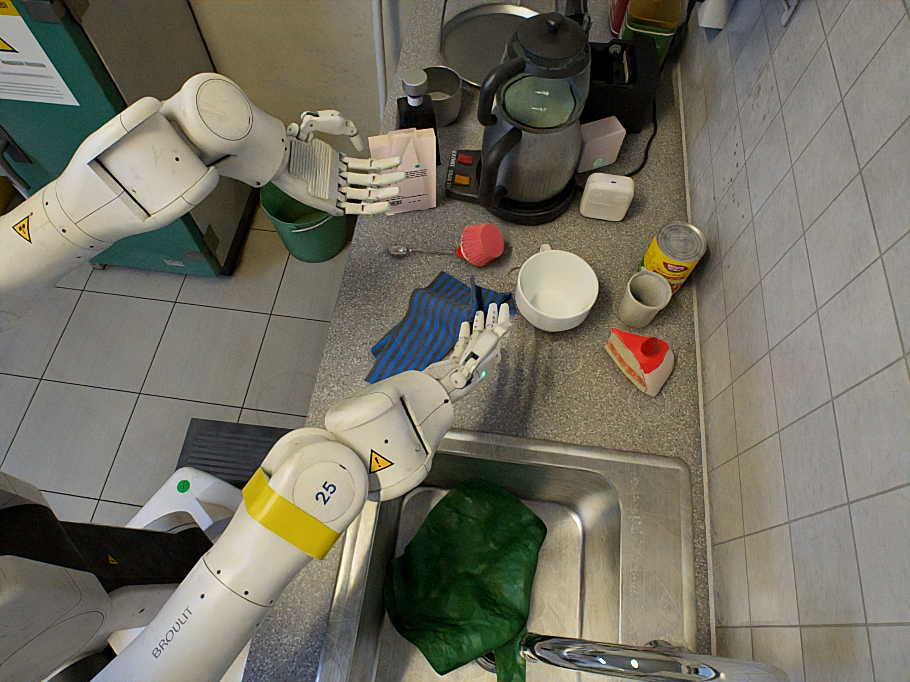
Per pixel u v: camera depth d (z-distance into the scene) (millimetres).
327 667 709
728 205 866
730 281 827
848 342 544
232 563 495
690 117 1092
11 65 1189
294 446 545
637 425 858
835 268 579
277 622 734
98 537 804
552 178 927
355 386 879
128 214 544
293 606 743
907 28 508
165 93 1451
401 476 546
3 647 567
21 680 643
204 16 1538
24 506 685
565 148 894
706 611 747
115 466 1717
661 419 863
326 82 1684
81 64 1165
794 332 641
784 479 623
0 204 1940
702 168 996
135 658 476
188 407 1803
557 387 883
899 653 430
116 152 511
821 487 556
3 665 591
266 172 625
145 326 1925
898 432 464
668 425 859
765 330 707
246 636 502
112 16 1214
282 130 624
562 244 1000
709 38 1036
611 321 935
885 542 462
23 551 641
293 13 1498
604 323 933
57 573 611
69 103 1268
